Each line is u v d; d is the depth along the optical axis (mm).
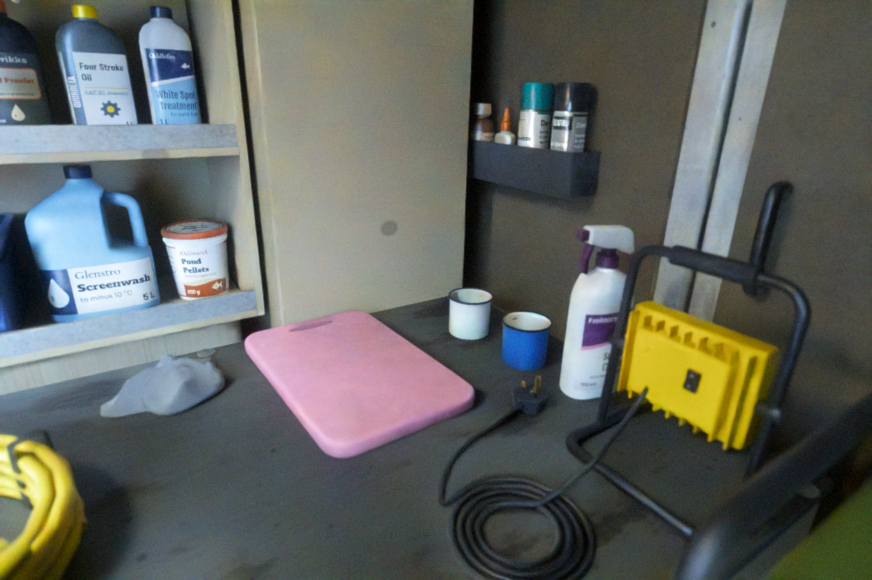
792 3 688
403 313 1132
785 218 742
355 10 921
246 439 710
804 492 636
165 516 579
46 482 530
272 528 567
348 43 932
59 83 1030
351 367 847
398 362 866
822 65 673
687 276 904
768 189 718
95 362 983
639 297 973
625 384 697
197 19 1042
